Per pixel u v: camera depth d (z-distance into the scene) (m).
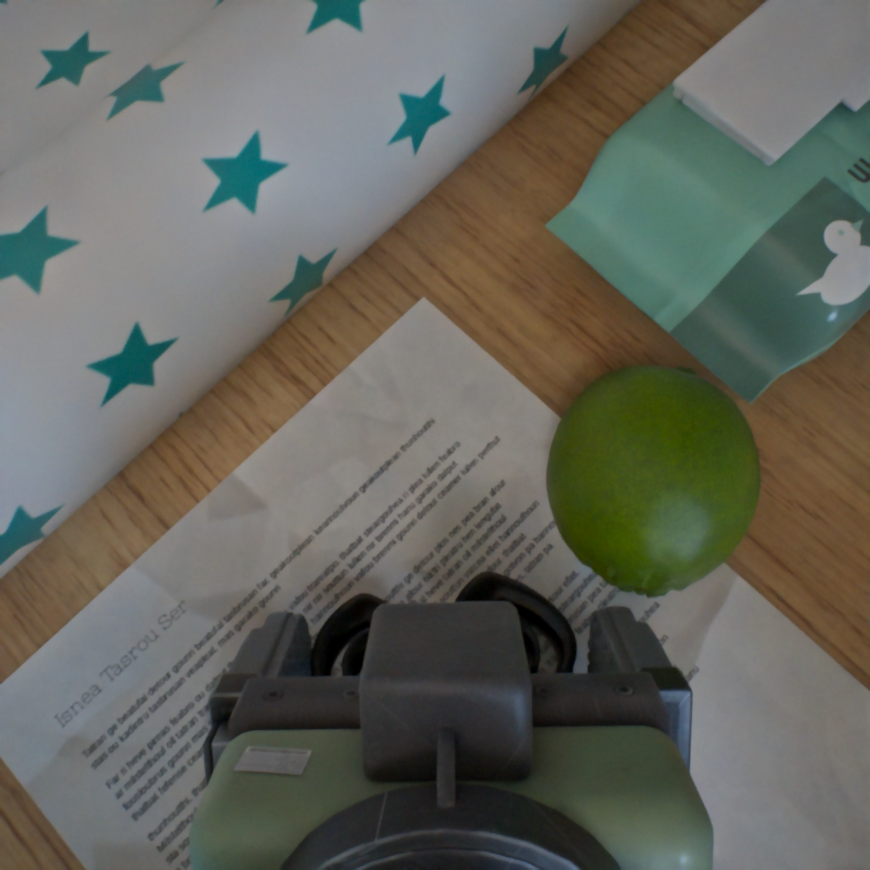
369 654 0.166
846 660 0.274
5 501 0.256
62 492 0.273
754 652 0.275
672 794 0.154
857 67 0.285
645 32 0.359
